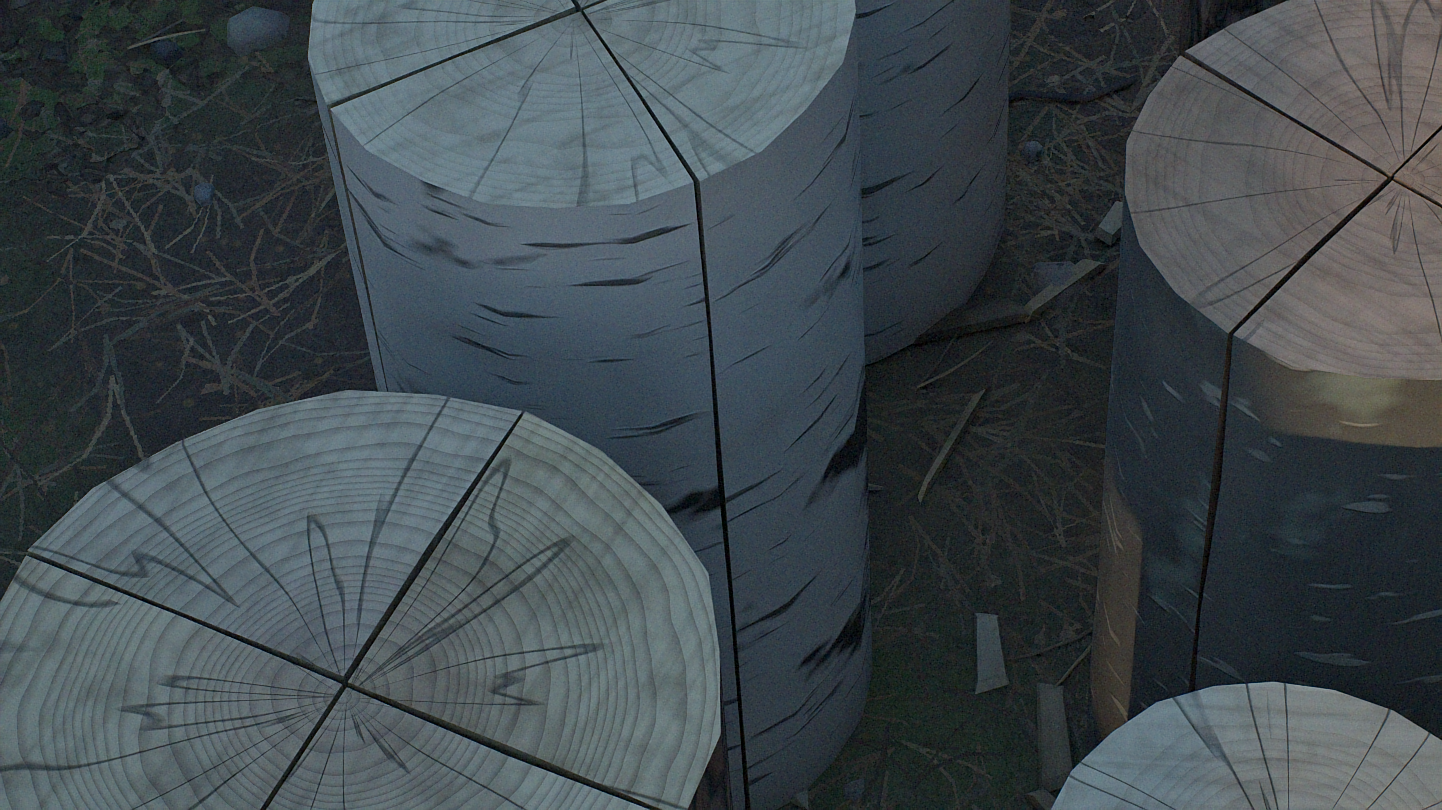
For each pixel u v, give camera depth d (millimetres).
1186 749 740
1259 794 732
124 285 1233
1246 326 812
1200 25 1057
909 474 1163
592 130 848
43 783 749
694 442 916
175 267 1237
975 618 1122
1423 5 874
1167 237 830
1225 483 857
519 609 772
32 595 780
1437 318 810
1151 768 737
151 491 797
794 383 924
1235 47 868
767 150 843
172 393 1201
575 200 834
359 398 812
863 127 1094
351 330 1215
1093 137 1255
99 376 1207
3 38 1315
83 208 1257
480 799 741
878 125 1096
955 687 1109
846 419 970
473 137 848
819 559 1000
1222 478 856
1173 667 935
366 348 1209
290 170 1264
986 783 1086
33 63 1306
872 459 1168
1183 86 861
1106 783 736
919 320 1188
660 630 766
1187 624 914
